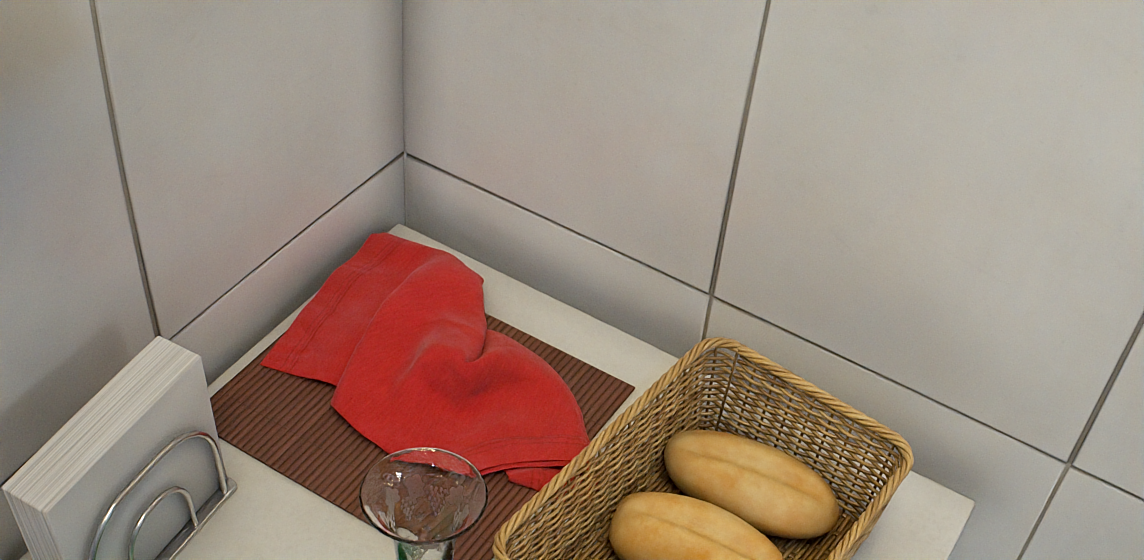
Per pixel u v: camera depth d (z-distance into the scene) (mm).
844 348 983
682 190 954
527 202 1031
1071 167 804
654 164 950
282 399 925
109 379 826
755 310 998
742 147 905
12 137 653
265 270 947
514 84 958
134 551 782
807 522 895
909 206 876
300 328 970
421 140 1039
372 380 933
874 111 840
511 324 1026
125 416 734
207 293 890
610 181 979
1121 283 841
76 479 697
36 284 721
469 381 931
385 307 957
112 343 814
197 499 837
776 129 883
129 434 732
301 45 864
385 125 1013
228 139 837
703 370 938
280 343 958
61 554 707
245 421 904
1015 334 906
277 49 842
